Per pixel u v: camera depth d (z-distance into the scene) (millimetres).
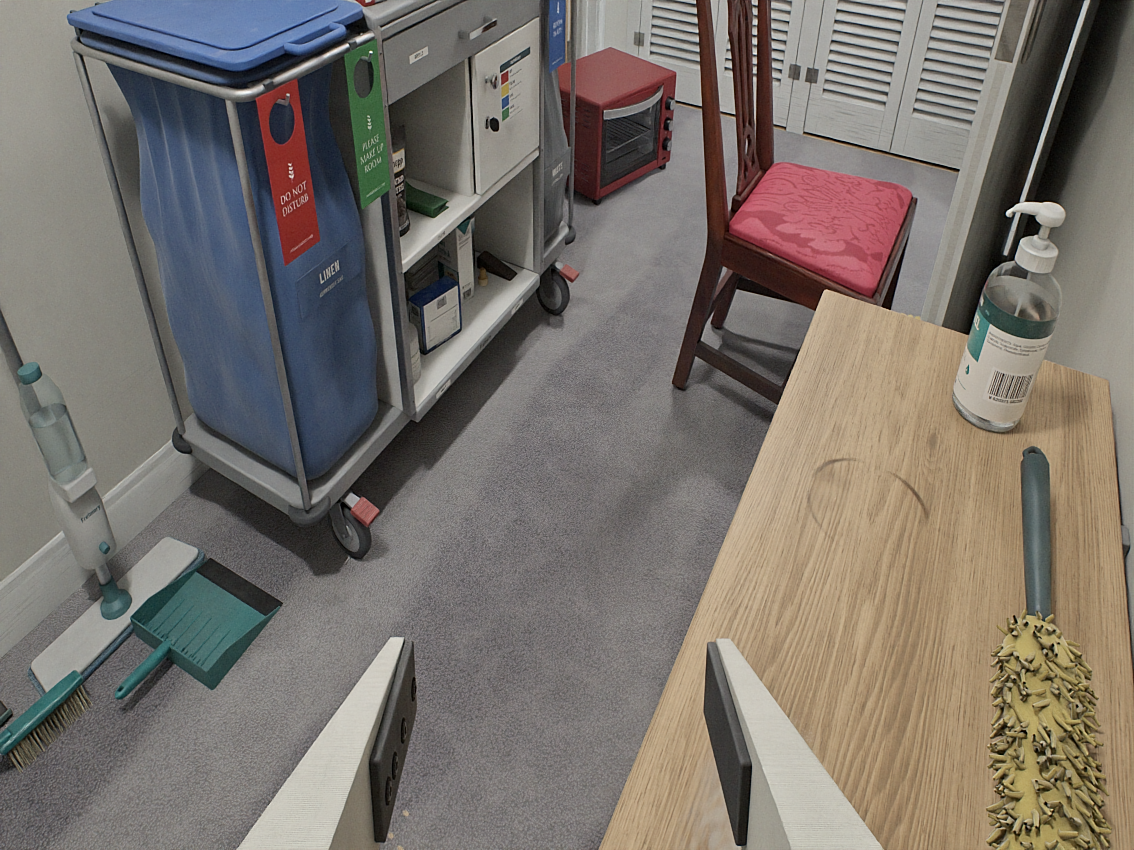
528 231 2230
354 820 120
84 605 1710
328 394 1589
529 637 1660
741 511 731
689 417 2166
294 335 1459
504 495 1953
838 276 1765
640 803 537
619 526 1882
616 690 1571
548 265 2382
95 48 1329
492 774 1447
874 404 842
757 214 1911
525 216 2213
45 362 1569
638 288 2635
